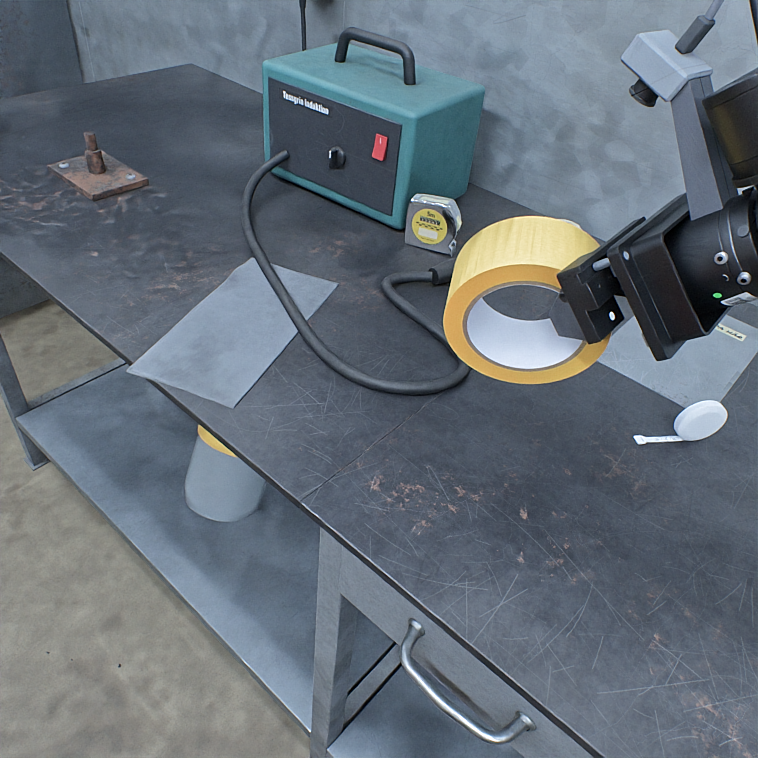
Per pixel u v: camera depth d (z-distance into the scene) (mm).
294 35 1300
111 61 1795
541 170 1071
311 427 681
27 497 1655
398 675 1203
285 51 1336
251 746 1264
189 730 1277
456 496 628
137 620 1436
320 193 1061
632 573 579
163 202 1024
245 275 879
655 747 469
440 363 779
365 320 832
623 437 709
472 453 672
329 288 878
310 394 719
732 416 751
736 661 524
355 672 1200
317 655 914
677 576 580
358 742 1111
